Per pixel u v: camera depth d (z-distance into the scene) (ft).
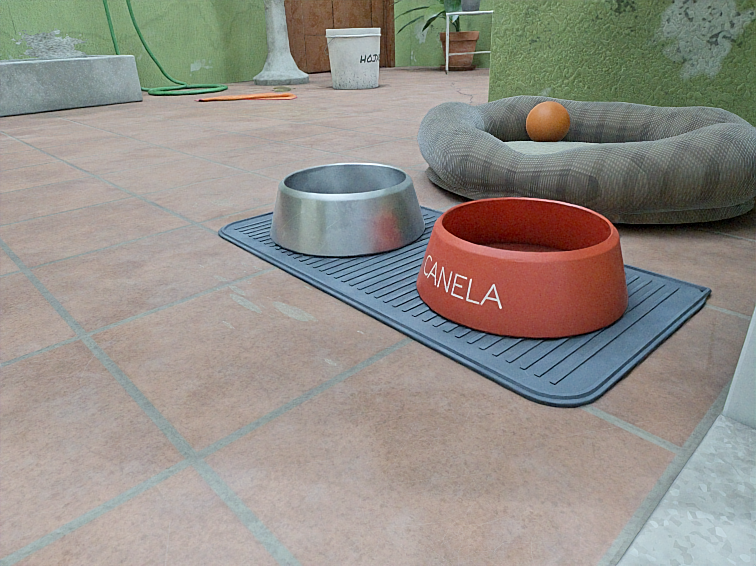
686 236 1.990
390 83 8.092
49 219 2.402
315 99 6.423
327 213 1.826
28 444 1.057
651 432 1.041
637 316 1.423
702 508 0.861
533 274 1.303
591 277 1.326
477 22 10.437
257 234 2.097
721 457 0.961
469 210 1.727
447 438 1.044
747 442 0.993
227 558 0.815
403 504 0.901
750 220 2.131
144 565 0.807
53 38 7.217
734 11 2.536
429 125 2.633
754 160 1.907
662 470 0.951
